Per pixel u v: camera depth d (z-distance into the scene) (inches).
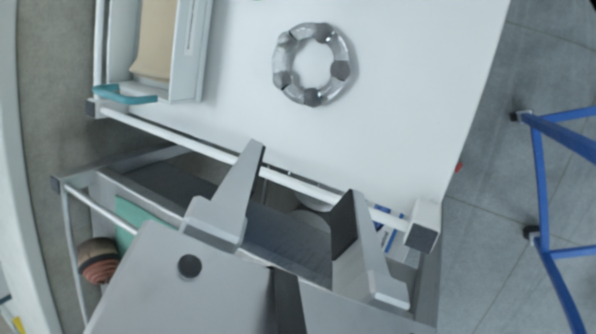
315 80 12.18
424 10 9.76
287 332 2.61
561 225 36.00
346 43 11.25
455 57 9.77
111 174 16.73
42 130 16.66
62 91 17.04
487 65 9.39
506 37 33.52
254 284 3.18
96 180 16.95
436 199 11.38
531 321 40.76
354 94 11.67
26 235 16.44
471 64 9.61
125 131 22.58
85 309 19.29
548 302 38.99
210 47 13.86
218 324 2.69
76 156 19.42
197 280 2.90
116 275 2.56
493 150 37.84
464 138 10.39
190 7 11.91
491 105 36.52
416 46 10.23
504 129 36.56
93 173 16.78
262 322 2.92
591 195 33.37
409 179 11.64
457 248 43.35
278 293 3.05
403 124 11.19
